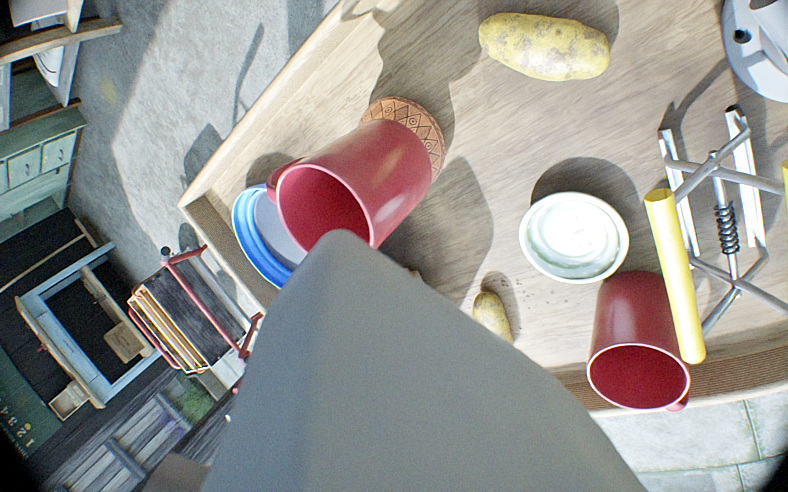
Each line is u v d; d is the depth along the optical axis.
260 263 0.620
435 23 0.340
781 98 0.235
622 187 0.333
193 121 1.843
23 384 2.652
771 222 0.284
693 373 0.370
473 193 0.406
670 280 0.226
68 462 2.704
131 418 3.323
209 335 1.857
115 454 3.108
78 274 3.211
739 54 0.236
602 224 0.348
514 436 0.052
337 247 0.064
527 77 0.327
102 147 2.449
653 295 0.328
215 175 0.566
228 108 1.683
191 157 1.994
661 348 0.281
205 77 1.658
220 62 1.573
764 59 0.223
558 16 0.293
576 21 0.274
